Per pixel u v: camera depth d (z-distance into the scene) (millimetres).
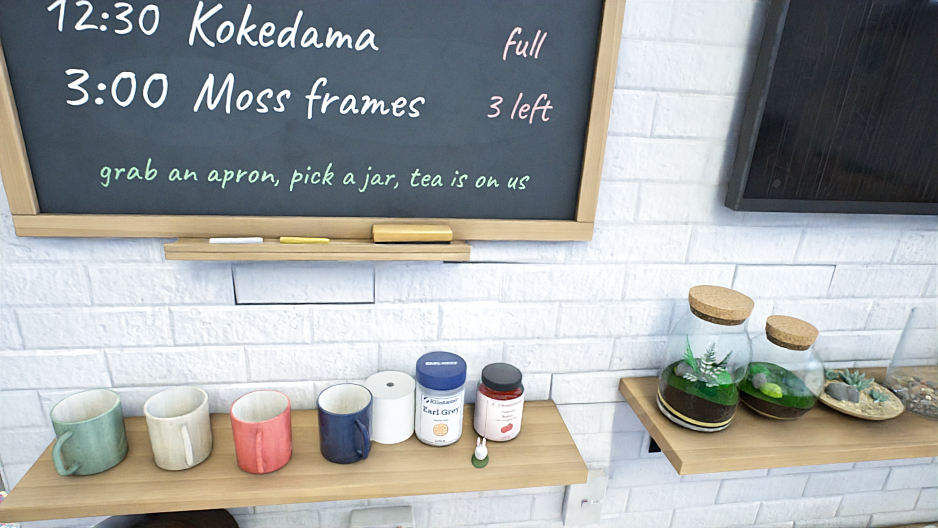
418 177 782
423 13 705
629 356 970
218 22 672
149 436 747
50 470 742
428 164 777
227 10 669
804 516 1206
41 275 764
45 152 695
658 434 845
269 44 690
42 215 713
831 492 1191
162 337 825
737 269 943
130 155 712
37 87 668
